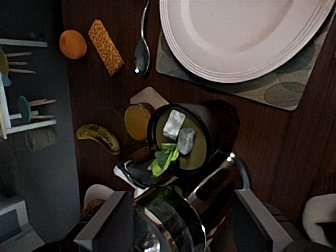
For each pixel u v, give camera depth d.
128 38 0.422
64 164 2.564
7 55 2.280
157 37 0.378
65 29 0.553
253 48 0.267
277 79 0.271
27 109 2.124
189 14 0.318
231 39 0.289
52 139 2.445
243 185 0.314
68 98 2.153
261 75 0.264
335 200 0.198
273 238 0.053
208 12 0.300
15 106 3.198
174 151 0.246
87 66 0.528
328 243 0.205
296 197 0.293
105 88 0.502
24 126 2.186
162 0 0.328
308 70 0.249
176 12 0.321
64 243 0.052
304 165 0.278
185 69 0.352
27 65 2.600
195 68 0.319
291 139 0.281
